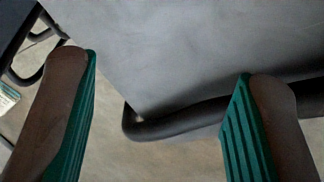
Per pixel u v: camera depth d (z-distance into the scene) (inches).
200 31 9.13
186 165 75.14
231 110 3.68
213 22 8.83
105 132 77.09
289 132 3.01
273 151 2.86
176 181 80.46
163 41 9.74
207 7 8.61
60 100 3.10
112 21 9.87
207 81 10.15
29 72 72.11
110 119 73.42
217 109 9.54
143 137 11.66
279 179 2.69
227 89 10.10
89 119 3.78
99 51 10.80
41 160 2.65
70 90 3.21
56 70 3.39
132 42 10.13
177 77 10.44
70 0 9.88
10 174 2.61
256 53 9.00
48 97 3.16
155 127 11.25
